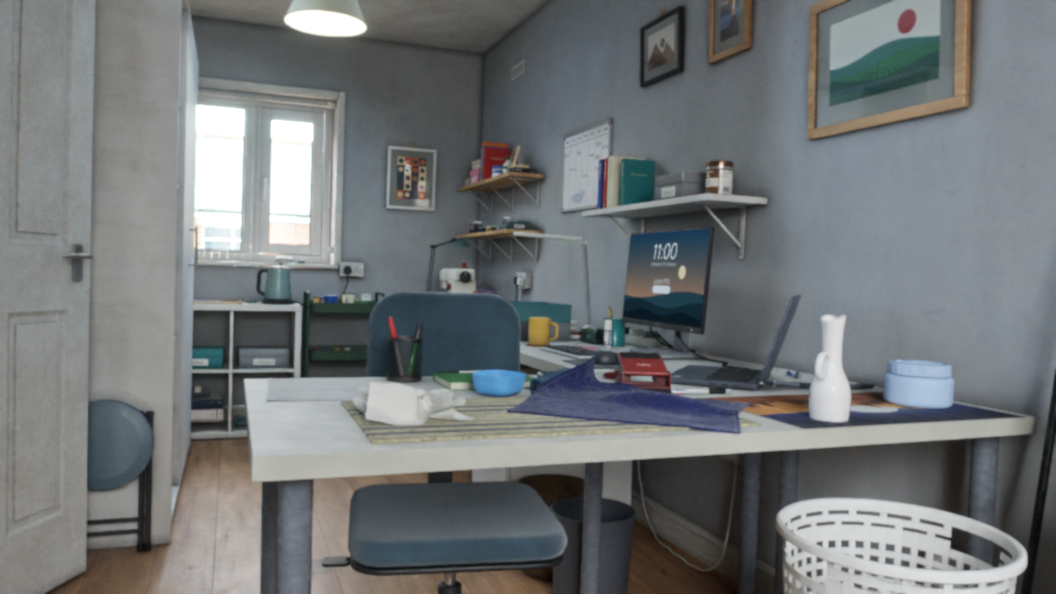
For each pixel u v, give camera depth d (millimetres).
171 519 2756
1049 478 1570
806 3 2278
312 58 4859
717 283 2673
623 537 2256
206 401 4436
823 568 1551
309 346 4865
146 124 2662
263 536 1675
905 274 1924
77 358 2381
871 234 2030
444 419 1319
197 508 3144
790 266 2324
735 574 2513
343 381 1756
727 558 2555
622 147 3347
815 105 2213
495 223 4942
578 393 1643
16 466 2147
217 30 4659
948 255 1808
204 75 4644
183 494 3327
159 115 2675
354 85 4955
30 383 2191
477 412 1406
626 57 3328
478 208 5275
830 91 2163
